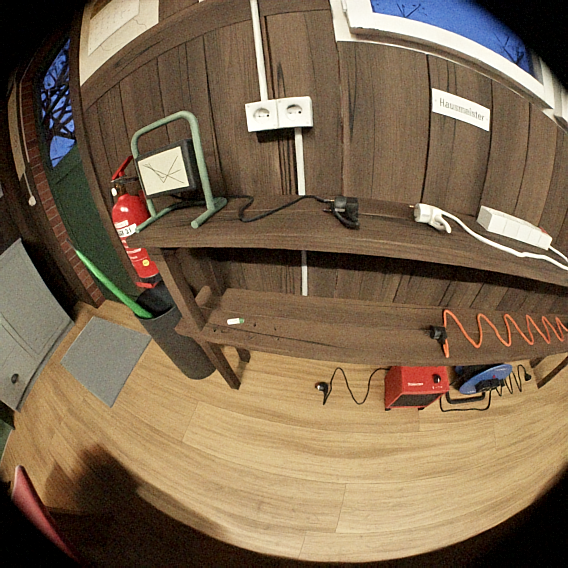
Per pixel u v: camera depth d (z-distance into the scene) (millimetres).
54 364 926
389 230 302
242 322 607
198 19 182
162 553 216
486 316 501
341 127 368
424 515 312
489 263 236
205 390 896
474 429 526
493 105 177
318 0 133
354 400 801
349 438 674
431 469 469
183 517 399
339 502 463
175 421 761
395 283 606
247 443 695
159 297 837
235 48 259
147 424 730
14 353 596
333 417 759
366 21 153
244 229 337
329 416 765
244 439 710
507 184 287
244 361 1012
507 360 369
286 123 349
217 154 468
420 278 567
